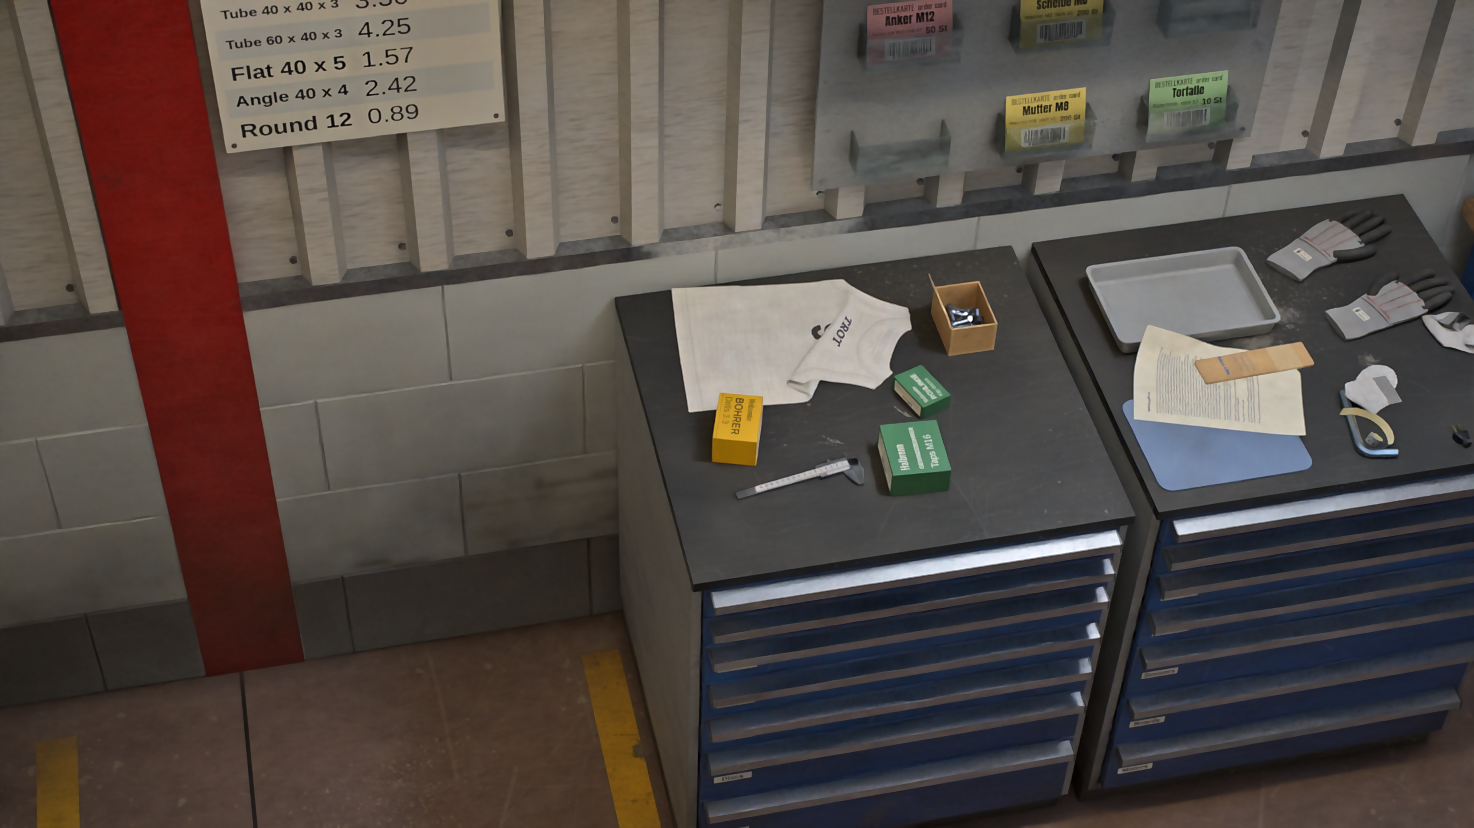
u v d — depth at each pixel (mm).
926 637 3895
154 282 3914
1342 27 4154
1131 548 4004
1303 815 4532
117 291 3928
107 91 3616
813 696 3999
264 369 4117
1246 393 4039
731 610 3722
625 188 4032
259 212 3906
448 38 3693
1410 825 4524
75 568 4372
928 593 3841
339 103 3736
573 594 4762
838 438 3939
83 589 4418
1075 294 4217
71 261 3881
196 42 3634
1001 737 4225
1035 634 4010
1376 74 4271
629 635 4761
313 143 3788
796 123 4036
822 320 4142
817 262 4240
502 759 4563
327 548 4493
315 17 3607
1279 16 4071
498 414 4334
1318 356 4122
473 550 4594
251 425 4206
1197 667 4207
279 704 4640
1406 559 4054
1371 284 4238
